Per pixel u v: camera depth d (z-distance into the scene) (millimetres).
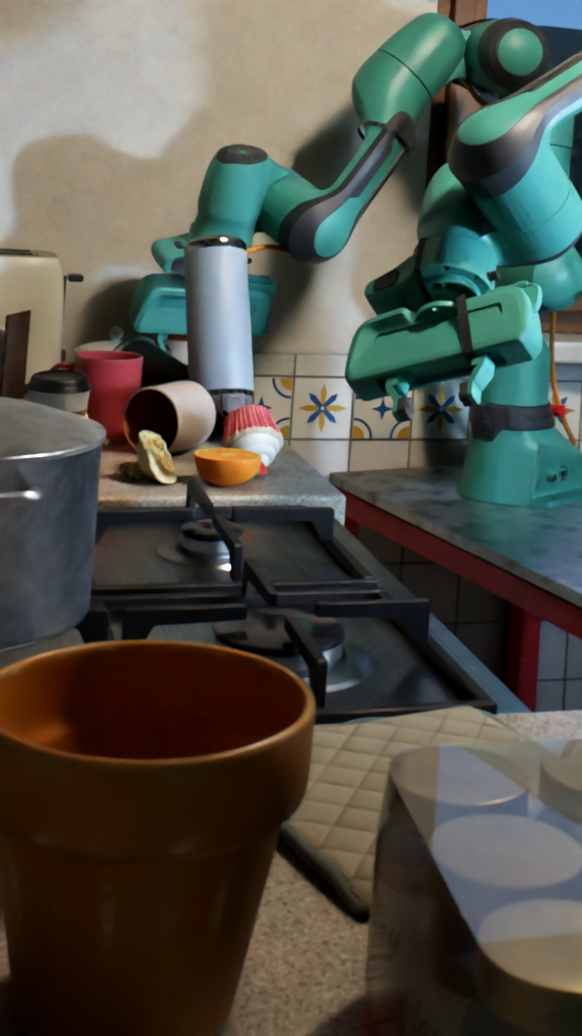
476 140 1473
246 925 601
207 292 1847
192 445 1719
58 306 2059
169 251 2025
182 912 572
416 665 1097
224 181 2008
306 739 609
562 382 2493
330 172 2390
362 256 2401
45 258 2054
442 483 2242
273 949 671
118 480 1564
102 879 563
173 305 2052
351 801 801
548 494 2165
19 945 585
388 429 2396
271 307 2352
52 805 559
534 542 1929
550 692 2466
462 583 2426
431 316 1470
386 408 2396
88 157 2273
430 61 2138
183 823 560
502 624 2445
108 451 1705
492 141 1464
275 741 586
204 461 1553
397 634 1165
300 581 1253
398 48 2141
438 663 1089
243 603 1086
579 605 1712
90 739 672
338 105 2398
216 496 1525
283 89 2371
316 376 2366
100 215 2276
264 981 645
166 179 2309
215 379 1805
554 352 2234
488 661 2435
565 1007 473
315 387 2362
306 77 2383
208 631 1143
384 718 928
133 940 567
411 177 2432
